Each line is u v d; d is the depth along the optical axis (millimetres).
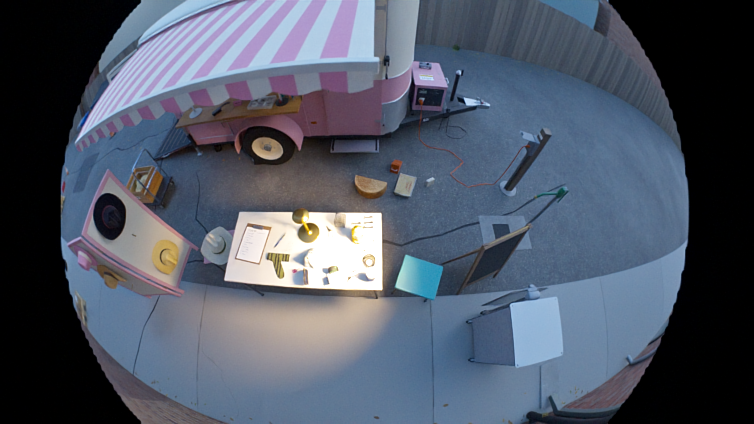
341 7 1149
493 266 2162
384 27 1842
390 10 1703
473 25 4359
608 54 3837
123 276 1567
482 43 4727
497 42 4635
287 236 1889
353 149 3003
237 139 2794
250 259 1784
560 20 3639
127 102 833
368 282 1729
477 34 4543
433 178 2957
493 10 3939
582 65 4537
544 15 3685
